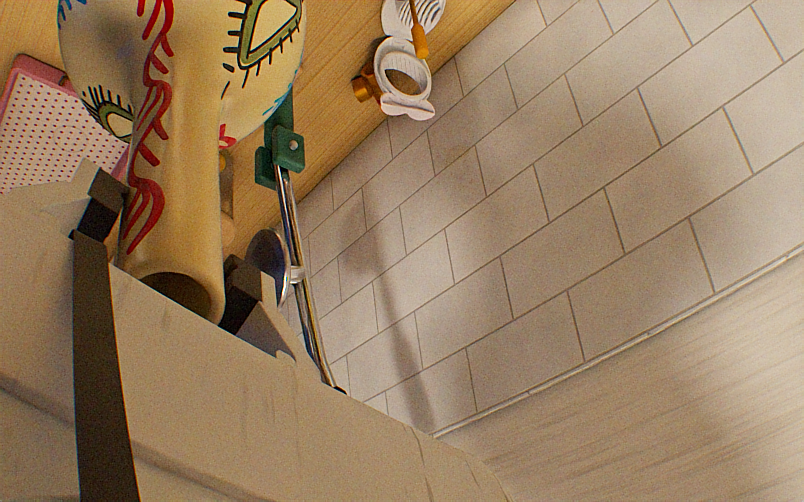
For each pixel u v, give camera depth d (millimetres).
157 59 184
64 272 93
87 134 822
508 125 740
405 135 889
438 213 798
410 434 143
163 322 105
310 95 867
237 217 1081
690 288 522
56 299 87
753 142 502
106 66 200
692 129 553
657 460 513
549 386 619
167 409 91
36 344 78
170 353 101
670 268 542
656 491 506
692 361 512
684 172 551
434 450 145
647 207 574
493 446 655
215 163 168
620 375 564
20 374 72
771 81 497
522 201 696
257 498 93
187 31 192
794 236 457
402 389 772
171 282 156
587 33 677
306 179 1027
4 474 62
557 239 648
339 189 987
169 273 158
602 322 584
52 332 82
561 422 600
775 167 481
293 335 154
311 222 1029
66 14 199
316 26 765
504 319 677
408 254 823
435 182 816
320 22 760
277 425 109
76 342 75
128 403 85
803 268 452
